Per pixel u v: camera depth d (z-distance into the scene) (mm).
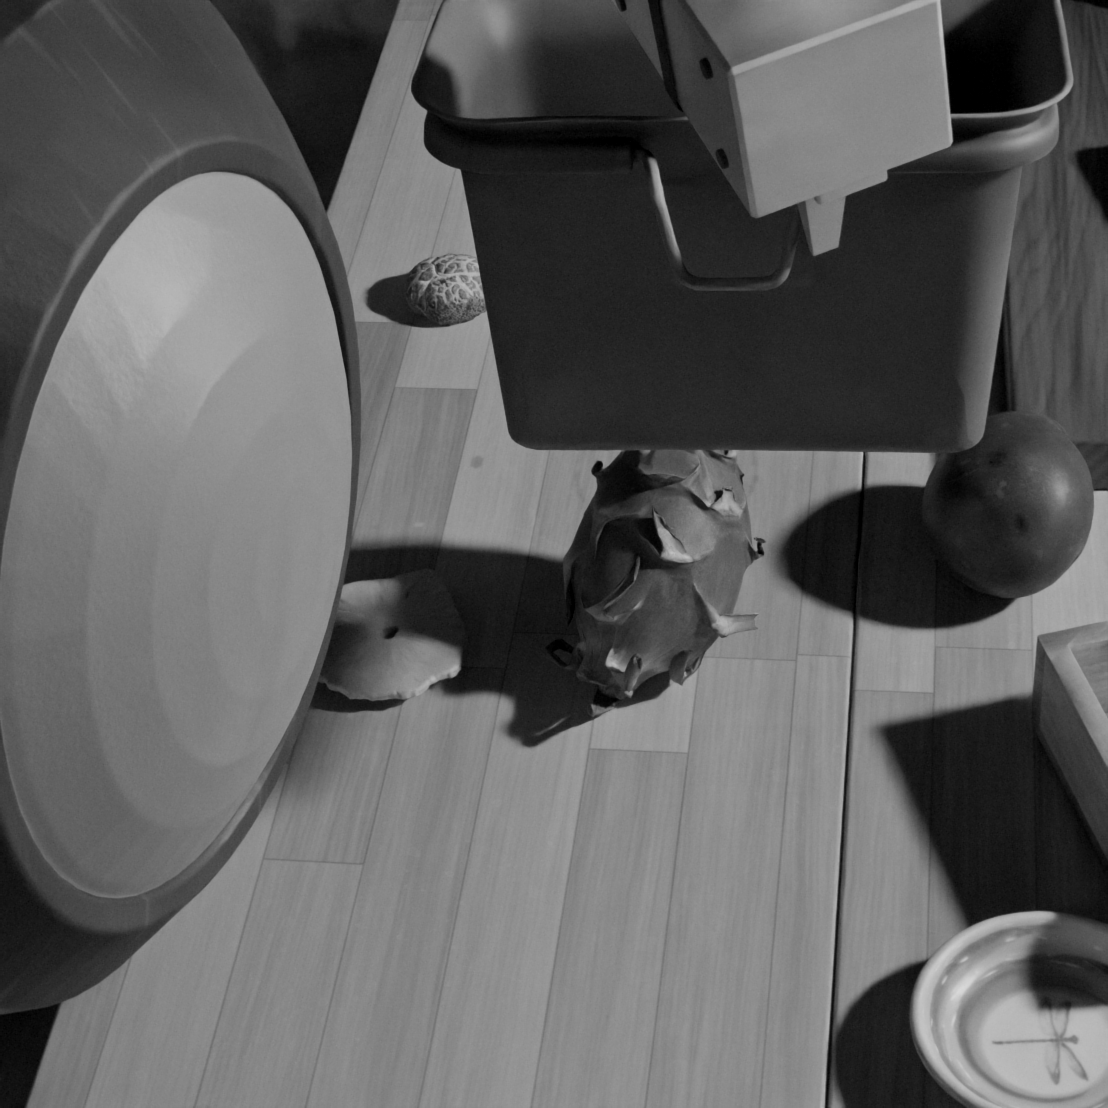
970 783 1012
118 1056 938
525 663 1080
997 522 1047
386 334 1261
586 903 979
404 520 1155
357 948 970
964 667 1061
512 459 1182
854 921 964
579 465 1176
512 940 968
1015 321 1186
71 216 210
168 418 217
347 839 1012
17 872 216
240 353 225
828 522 1135
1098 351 1165
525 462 1180
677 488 1032
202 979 963
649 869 990
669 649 1040
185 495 218
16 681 209
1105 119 1309
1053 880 972
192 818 237
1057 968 927
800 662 1070
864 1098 903
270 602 232
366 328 1266
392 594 1105
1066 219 1245
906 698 1050
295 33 1764
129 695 218
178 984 962
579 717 1054
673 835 1002
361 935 974
